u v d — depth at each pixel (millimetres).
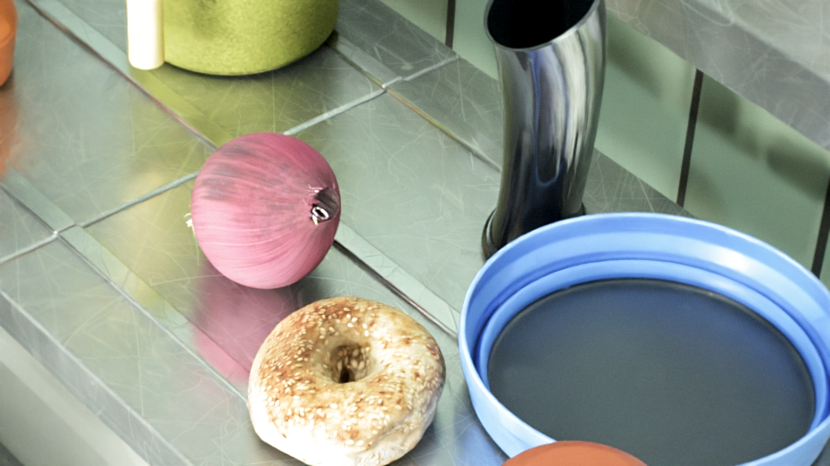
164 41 1217
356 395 1033
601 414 1074
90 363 1094
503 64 1083
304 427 1026
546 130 1117
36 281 1137
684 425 1071
